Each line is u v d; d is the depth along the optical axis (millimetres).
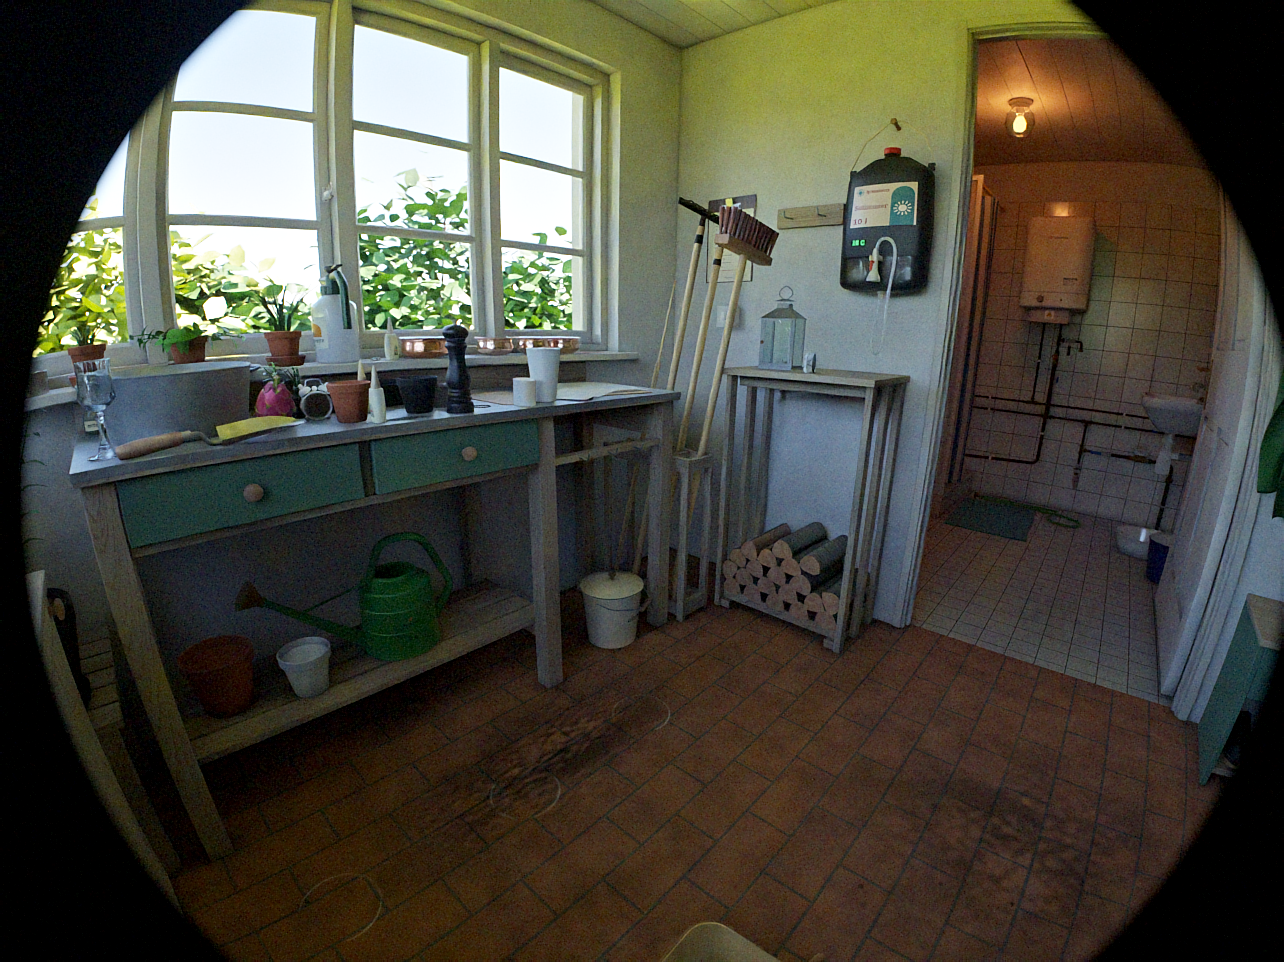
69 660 789
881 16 1611
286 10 1190
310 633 1527
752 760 1379
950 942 896
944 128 1586
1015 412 3525
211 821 970
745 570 2057
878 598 2068
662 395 1724
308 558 1488
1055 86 2068
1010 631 1991
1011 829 1139
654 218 2219
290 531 1438
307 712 1168
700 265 2291
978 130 2751
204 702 1091
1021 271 3348
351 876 1005
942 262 1688
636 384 2340
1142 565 2578
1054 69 1913
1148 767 1273
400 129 1518
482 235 1795
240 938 822
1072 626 2015
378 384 1097
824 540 2083
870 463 1986
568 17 1710
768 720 1528
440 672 1702
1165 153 2487
